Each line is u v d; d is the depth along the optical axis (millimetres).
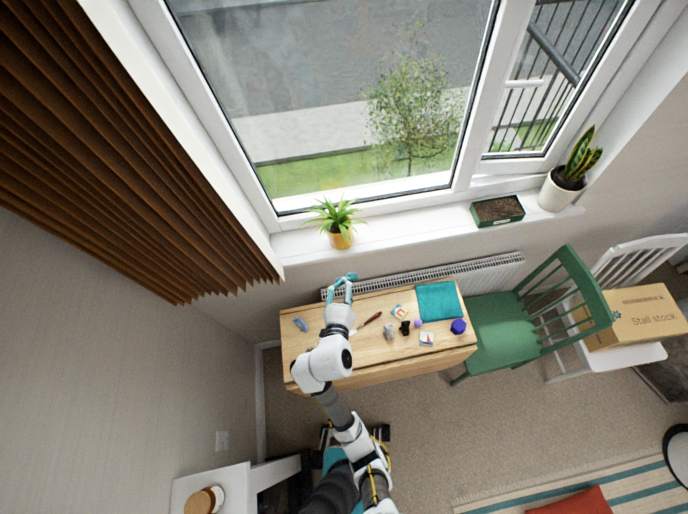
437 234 1103
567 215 1144
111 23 383
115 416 783
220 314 1361
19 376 591
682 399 1620
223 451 1251
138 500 802
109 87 411
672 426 1675
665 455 1610
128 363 858
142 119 468
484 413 1719
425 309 1190
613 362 1385
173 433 982
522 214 1089
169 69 598
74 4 347
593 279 1092
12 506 541
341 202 976
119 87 428
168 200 608
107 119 480
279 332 1725
